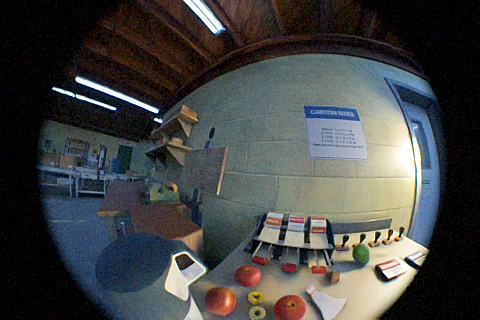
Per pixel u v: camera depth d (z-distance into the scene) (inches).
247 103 28.13
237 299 3.91
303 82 20.37
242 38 30.40
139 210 12.84
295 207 18.91
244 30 24.81
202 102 40.03
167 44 24.94
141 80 45.73
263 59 27.63
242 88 30.13
